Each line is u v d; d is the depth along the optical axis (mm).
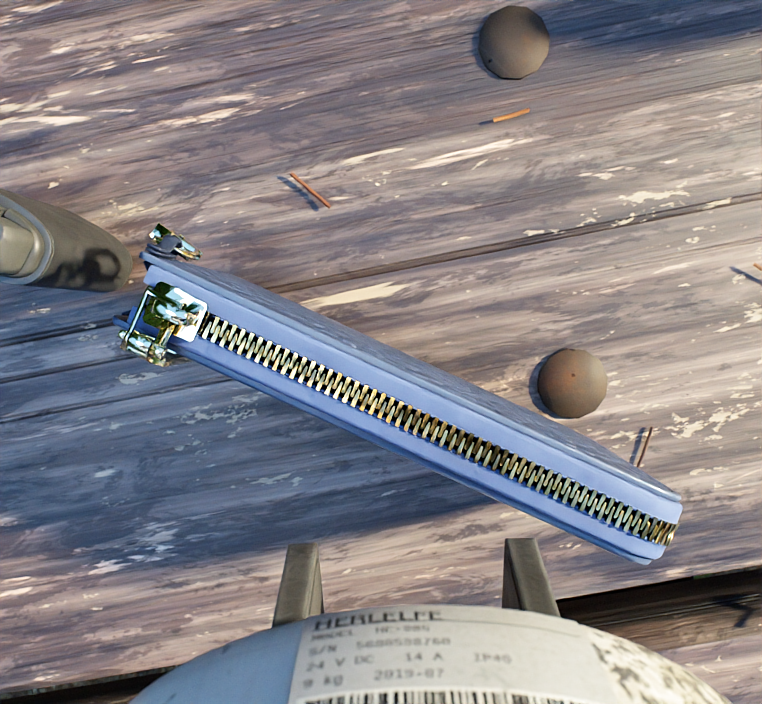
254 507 198
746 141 189
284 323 126
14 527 201
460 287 193
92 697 225
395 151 192
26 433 200
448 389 130
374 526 197
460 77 190
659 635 200
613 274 192
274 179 193
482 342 194
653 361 192
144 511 200
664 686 56
